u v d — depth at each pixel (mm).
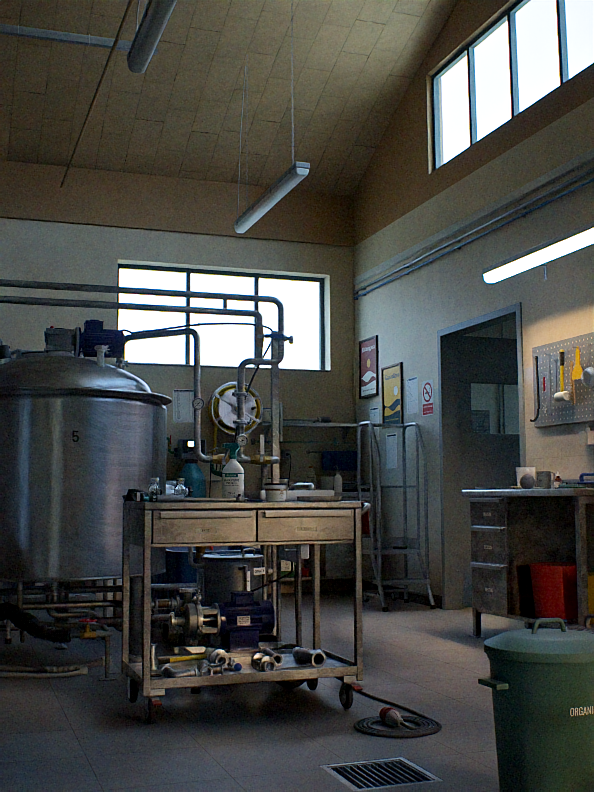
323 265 9209
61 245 8414
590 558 5691
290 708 3978
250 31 7503
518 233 6550
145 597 3675
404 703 4059
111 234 8569
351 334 9230
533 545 5676
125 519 4120
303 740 3452
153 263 8727
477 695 4205
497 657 2579
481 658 5159
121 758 3215
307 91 8162
